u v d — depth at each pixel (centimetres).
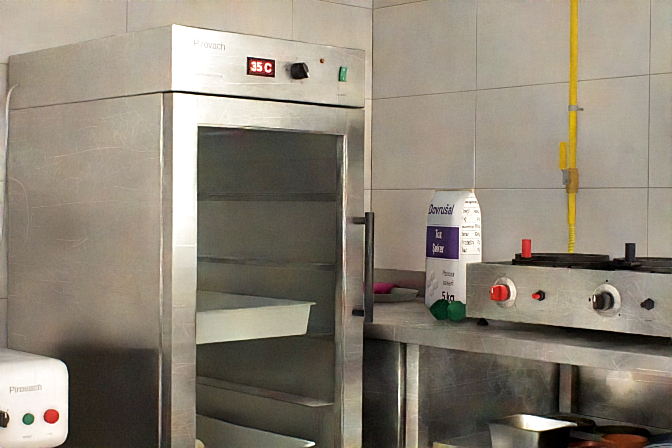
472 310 273.5
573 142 314.1
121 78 250.9
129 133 248.6
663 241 299.6
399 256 370.8
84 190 262.8
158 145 240.4
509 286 264.3
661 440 279.7
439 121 357.7
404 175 369.0
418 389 272.6
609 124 311.7
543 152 328.1
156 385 241.3
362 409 284.4
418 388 272.6
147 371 243.8
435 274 312.0
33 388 232.8
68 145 268.1
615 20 310.1
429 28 360.6
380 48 376.8
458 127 351.9
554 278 255.7
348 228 271.2
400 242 370.4
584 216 317.8
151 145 242.3
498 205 340.4
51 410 234.4
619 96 309.3
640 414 301.4
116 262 252.8
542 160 328.4
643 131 303.9
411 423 274.0
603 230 313.2
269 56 254.0
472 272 273.4
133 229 247.6
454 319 281.8
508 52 337.3
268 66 253.5
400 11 370.0
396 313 302.7
